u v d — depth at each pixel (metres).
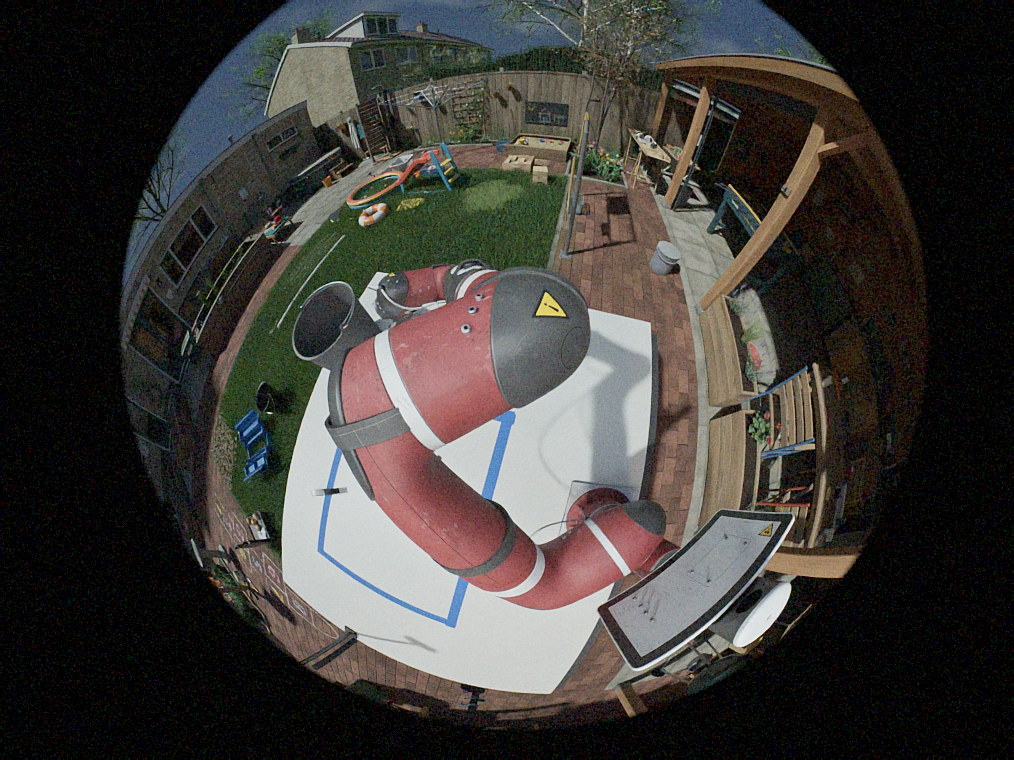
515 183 3.055
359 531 0.452
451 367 0.136
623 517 0.264
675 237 2.551
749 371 1.091
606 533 0.246
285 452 1.142
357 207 2.902
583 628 0.287
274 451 1.107
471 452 0.637
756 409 1.410
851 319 1.018
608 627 0.101
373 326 0.718
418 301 0.489
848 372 0.995
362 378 0.123
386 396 0.121
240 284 1.943
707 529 0.189
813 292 2.052
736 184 3.297
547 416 0.698
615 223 2.601
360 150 4.628
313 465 0.545
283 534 0.329
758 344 1.757
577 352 0.169
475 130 4.204
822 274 1.765
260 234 2.183
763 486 1.015
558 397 0.728
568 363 0.166
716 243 2.599
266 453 0.997
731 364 1.304
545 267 2.173
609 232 2.495
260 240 2.173
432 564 0.431
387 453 0.117
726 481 0.950
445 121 4.000
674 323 1.880
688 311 1.964
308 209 3.405
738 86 0.691
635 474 0.592
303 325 0.587
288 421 1.321
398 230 2.469
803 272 2.473
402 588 0.356
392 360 0.129
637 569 0.209
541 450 0.644
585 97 3.091
